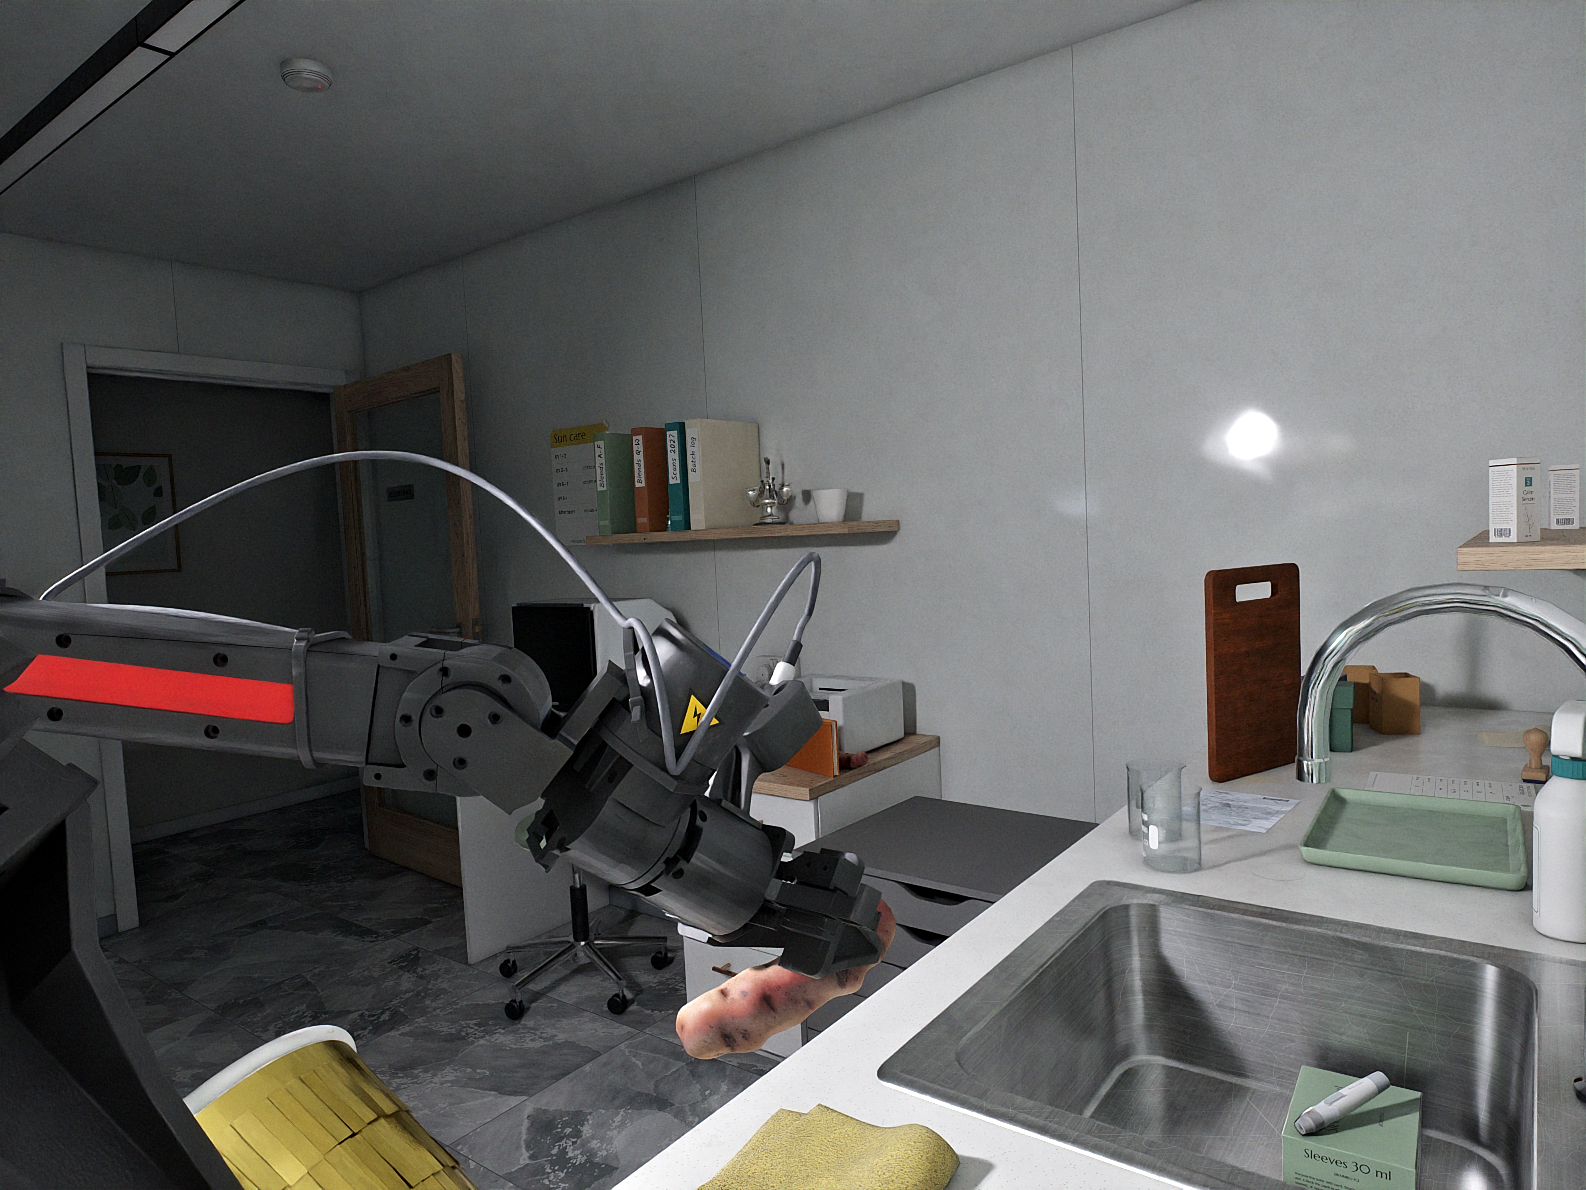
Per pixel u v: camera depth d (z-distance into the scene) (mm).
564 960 2892
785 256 2925
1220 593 1520
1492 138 1900
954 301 2610
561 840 436
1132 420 2357
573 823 435
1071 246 2411
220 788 5006
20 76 2258
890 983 919
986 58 2418
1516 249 1892
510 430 3757
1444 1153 895
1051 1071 933
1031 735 2579
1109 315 2370
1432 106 1953
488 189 3142
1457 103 1928
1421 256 1985
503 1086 2430
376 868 4155
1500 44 1880
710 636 3228
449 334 3938
